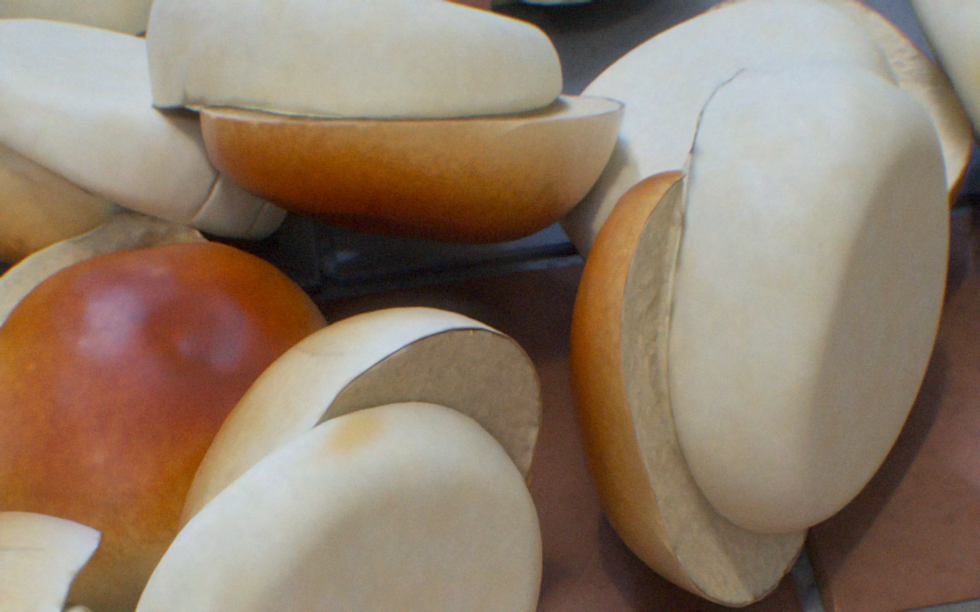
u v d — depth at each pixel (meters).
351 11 0.476
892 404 0.474
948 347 0.533
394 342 0.396
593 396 0.435
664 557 0.452
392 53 0.474
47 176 0.518
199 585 0.376
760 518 0.450
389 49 0.474
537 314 0.554
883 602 0.479
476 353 0.412
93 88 0.513
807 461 0.438
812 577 0.489
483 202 0.483
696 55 0.533
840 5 0.555
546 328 0.550
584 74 0.623
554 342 0.546
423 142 0.470
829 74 0.432
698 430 0.436
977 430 0.513
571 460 0.517
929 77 0.530
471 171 0.477
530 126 0.475
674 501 0.448
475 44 0.480
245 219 0.533
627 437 0.432
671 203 0.431
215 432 0.464
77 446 0.457
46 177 0.518
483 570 0.414
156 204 0.510
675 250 0.432
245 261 0.495
